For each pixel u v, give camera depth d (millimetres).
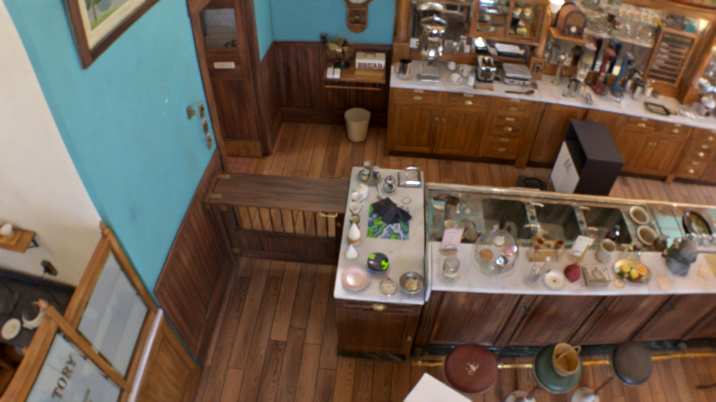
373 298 2498
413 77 4186
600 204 3192
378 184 3144
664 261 2439
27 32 1179
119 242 1994
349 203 3013
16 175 1725
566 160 4092
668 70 4017
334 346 3242
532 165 4675
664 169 4428
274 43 4458
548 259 2278
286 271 3722
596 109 4034
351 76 4295
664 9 3562
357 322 2767
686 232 2927
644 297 2511
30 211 1921
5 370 2582
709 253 2494
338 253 3518
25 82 1331
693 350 3033
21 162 1654
